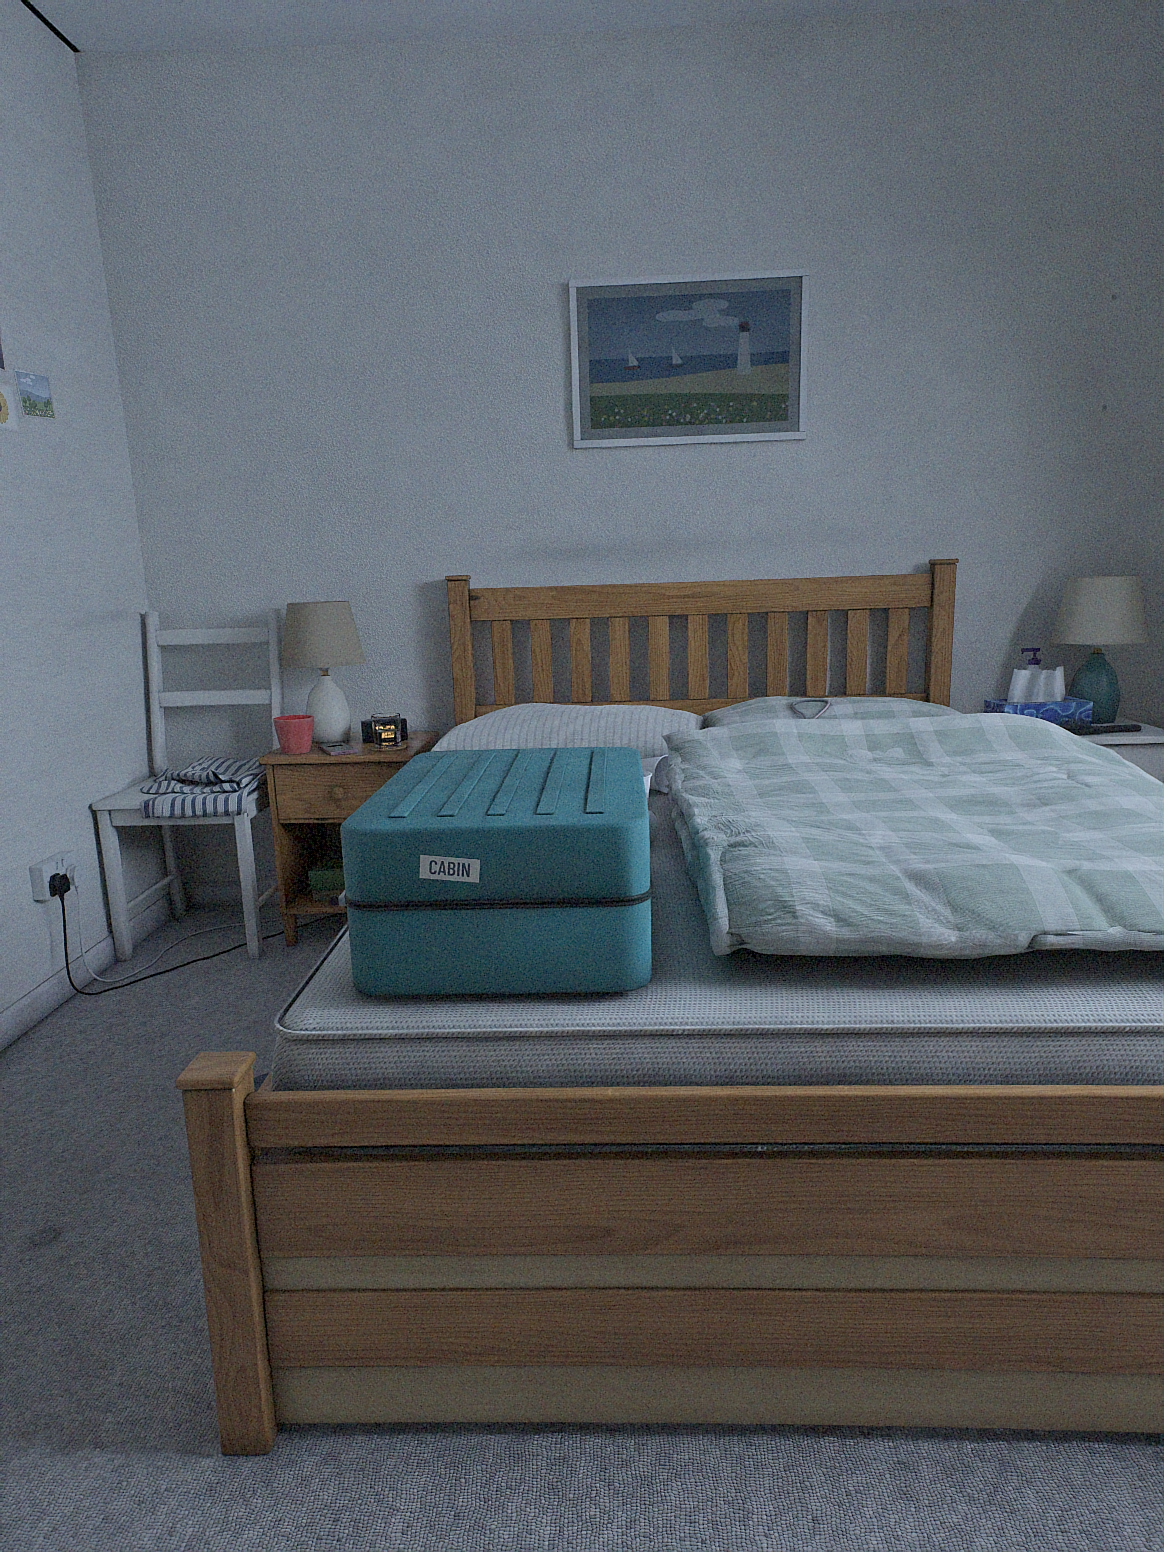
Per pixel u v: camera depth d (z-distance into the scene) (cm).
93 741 269.3
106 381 282.1
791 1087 111.2
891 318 278.4
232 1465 118.8
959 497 287.5
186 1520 112.4
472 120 272.0
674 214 274.9
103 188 279.0
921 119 268.2
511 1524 110.3
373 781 270.3
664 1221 113.6
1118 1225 111.5
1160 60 263.8
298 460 292.0
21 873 236.4
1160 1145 116.3
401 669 303.7
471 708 297.3
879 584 287.4
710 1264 115.2
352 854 116.9
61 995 249.3
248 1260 114.4
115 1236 160.4
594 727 248.3
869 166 270.9
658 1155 113.0
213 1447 121.3
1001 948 116.4
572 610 292.1
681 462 288.2
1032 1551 106.2
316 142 274.5
